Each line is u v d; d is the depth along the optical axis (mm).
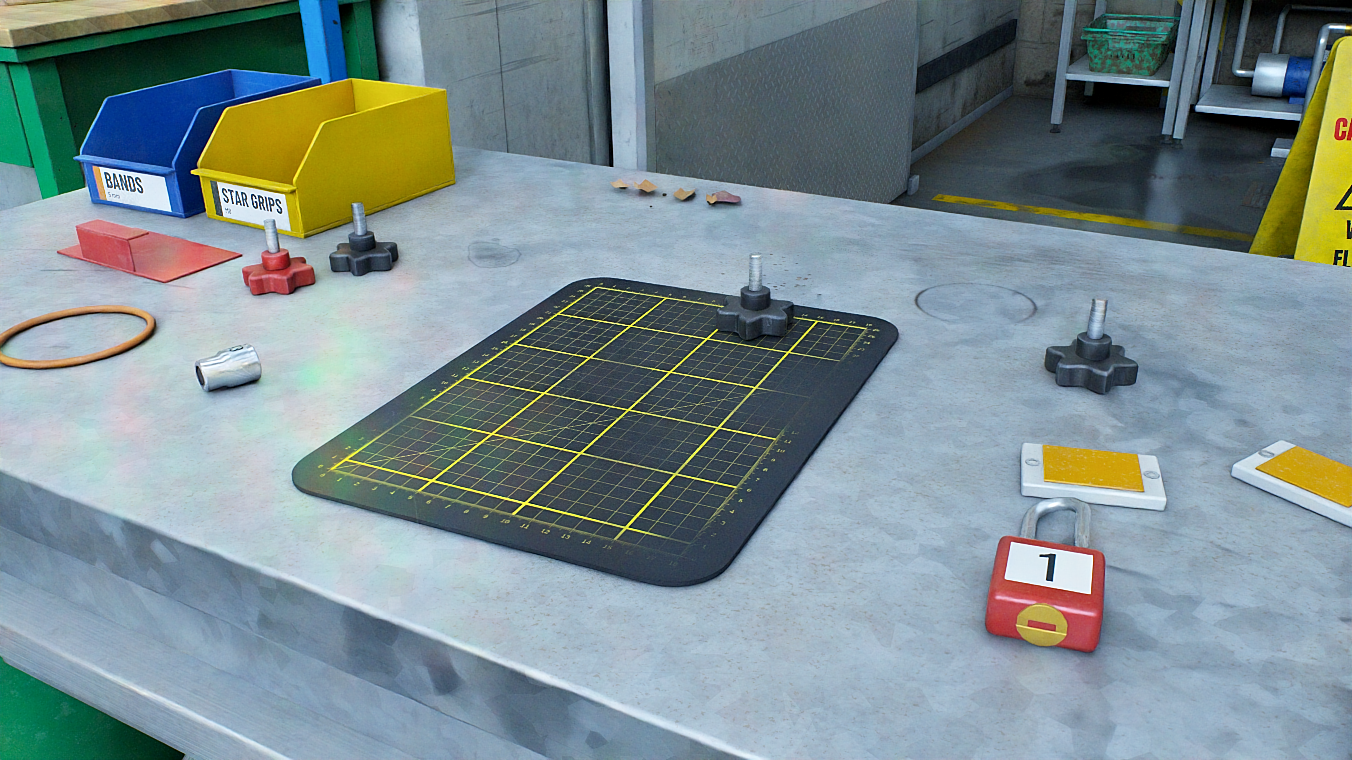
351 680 522
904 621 443
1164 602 451
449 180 997
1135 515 507
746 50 2588
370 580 474
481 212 928
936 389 623
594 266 809
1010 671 416
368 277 798
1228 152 4122
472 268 810
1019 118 4652
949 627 439
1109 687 407
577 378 637
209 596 513
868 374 634
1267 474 523
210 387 630
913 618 445
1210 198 3633
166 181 921
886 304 734
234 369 633
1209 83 4592
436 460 557
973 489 529
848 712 398
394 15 1849
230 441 586
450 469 549
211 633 568
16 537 634
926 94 4058
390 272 806
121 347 687
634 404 607
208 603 516
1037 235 850
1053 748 381
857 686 410
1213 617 442
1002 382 629
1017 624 426
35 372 666
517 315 730
